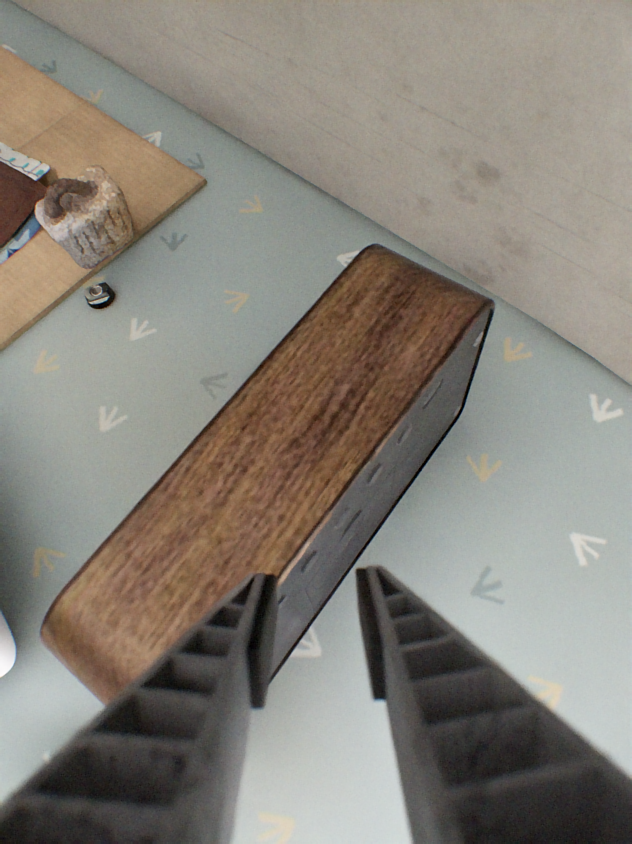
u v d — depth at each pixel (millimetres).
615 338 310
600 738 214
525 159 270
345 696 225
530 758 62
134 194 337
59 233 283
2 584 251
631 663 223
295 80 336
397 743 73
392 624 87
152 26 392
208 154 352
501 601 236
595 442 261
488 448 263
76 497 265
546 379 276
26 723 227
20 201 328
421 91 282
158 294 311
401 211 354
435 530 249
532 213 289
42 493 267
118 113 373
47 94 379
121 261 322
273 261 315
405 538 249
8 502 266
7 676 235
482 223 316
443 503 254
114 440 276
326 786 213
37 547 257
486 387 276
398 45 272
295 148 381
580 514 248
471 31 243
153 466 269
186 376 288
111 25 425
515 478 257
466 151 289
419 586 240
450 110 278
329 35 296
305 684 227
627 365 318
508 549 244
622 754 211
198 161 350
